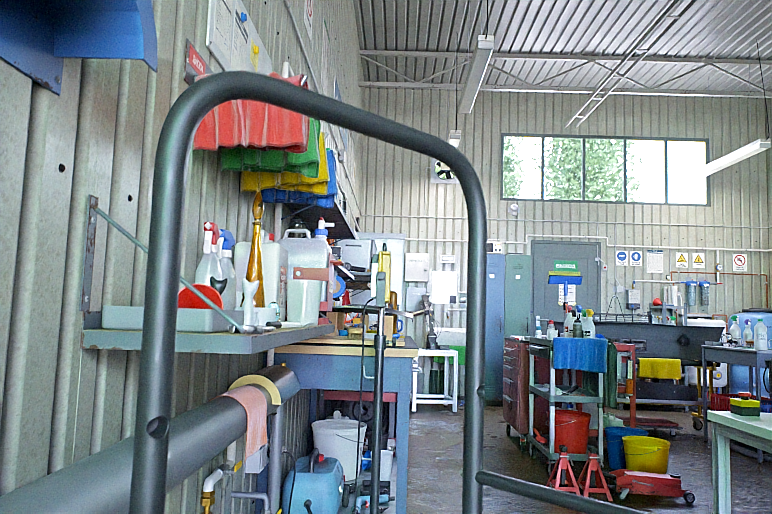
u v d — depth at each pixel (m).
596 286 7.403
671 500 3.402
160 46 1.213
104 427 1.029
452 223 7.506
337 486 2.323
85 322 0.948
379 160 7.597
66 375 0.910
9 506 0.591
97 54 0.837
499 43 6.316
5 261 0.756
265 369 1.815
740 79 6.484
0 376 0.753
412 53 6.557
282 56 2.427
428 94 7.669
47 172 0.839
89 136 0.950
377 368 2.038
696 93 6.461
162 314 0.519
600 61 6.547
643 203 7.503
